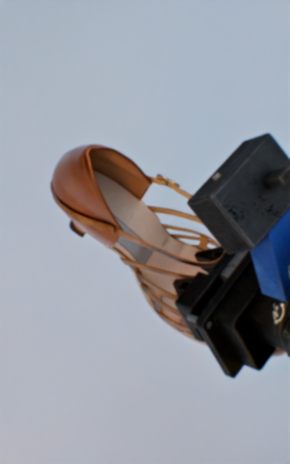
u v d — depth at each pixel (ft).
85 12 4.198
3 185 3.937
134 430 3.641
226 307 2.535
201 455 3.616
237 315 2.505
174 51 4.145
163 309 2.976
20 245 3.859
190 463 3.606
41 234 3.876
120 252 2.846
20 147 3.991
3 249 3.853
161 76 4.106
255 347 2.681
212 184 2.299
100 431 3.637
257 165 2.305
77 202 2.708
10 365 3.708
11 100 4.057
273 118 4.056
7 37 4.152
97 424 3.645
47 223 3.891
